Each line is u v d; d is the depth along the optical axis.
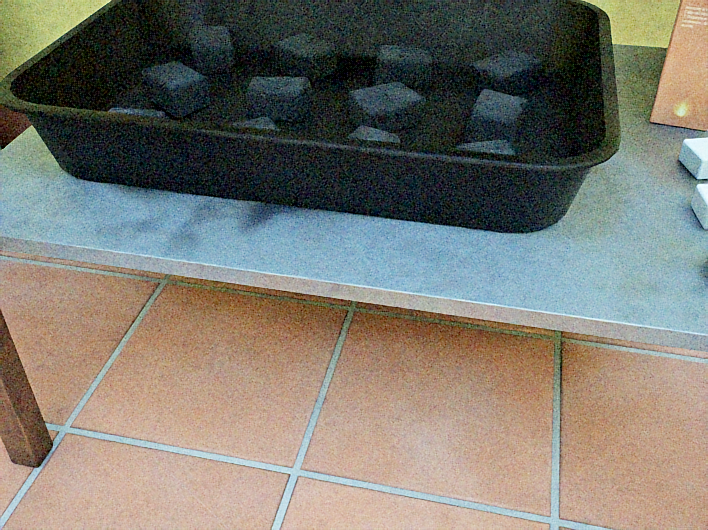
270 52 0.656
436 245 0.441
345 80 0.611
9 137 0.973
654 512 0.568
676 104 0.543
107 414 0.644
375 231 0.452
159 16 0.645
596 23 0.560
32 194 0.486
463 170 0.418
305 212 0.469
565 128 0.543
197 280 0.785
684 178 0.498
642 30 0.732
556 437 0.625
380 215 0.461
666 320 0.389
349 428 0.631
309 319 0.737
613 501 0.575
